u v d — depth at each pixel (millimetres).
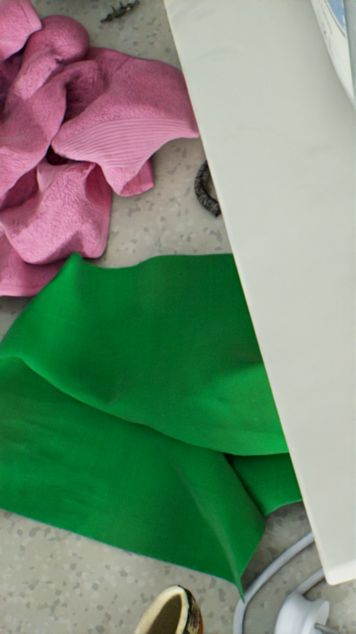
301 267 603
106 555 1098
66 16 1266
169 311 1172
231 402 1100
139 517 1108
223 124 634
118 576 1091
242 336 1160
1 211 1209
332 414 576
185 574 1089
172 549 1096
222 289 1184
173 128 1209
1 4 1239
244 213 615
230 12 658
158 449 1123
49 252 1178
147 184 1223
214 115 636
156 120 1198
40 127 1202
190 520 1104
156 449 1124
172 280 1184
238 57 648
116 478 1121
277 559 1084
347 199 615
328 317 593
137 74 1220
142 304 1175
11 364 1163
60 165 1190
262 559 1091
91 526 1106
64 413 1143
